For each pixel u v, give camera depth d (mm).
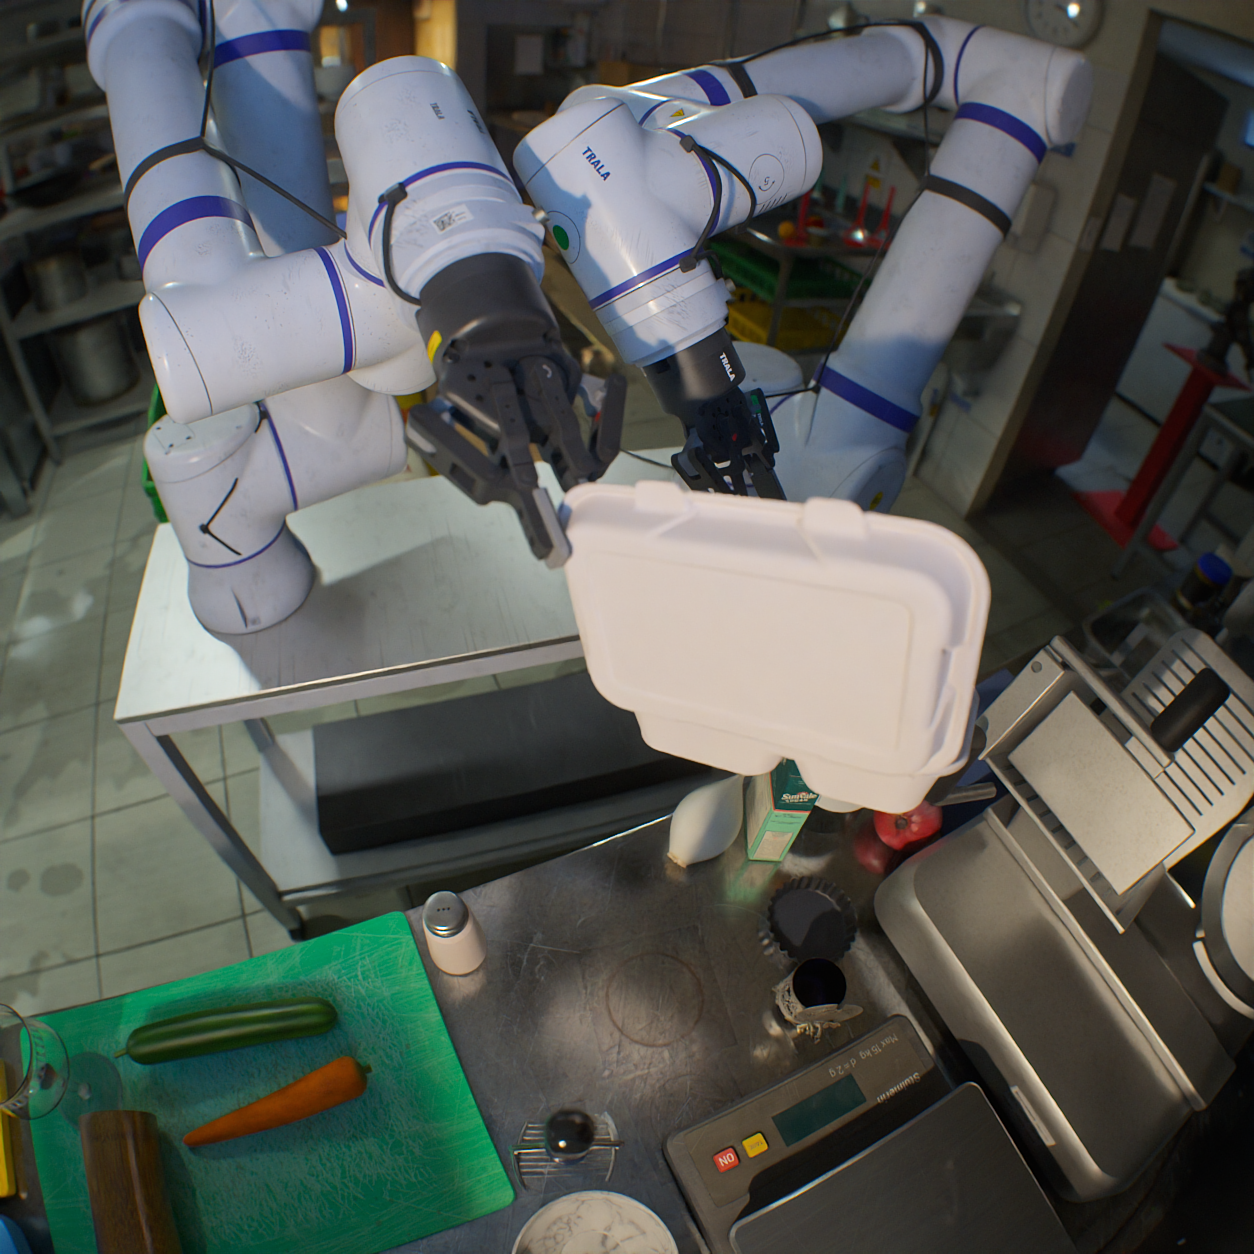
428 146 348
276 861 1301
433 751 1418
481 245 348
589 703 1543
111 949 1283
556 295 4049
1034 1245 383
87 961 1249
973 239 746
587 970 640
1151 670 638
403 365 522
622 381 386
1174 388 3641
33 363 2425
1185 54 2837
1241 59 2248
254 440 793
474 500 354
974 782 824
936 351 830
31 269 2035
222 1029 505
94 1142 382
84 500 2385
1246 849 534
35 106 1606
